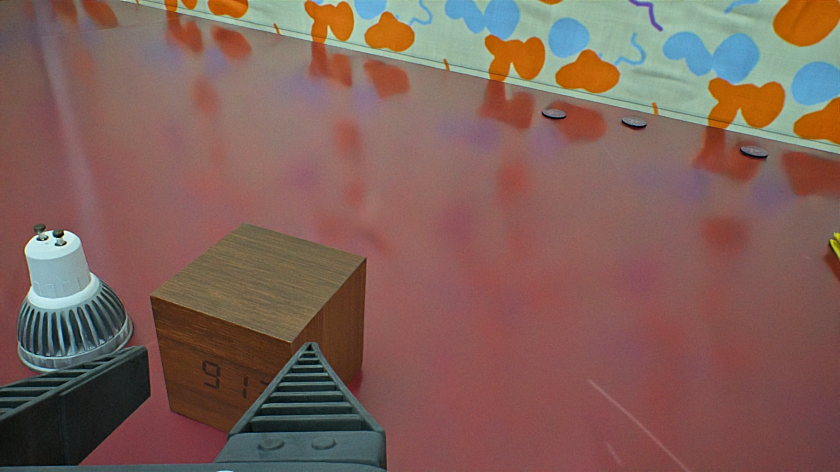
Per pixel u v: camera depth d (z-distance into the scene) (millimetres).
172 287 251
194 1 844
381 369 311
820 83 586
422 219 438
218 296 248
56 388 159
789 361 340
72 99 573
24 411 144
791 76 594
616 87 665
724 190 516
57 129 516
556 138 583
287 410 142
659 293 384
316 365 177
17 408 144
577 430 287
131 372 194
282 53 741
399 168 504
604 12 637
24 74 617
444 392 301
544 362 324
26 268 357
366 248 402
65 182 443
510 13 677
